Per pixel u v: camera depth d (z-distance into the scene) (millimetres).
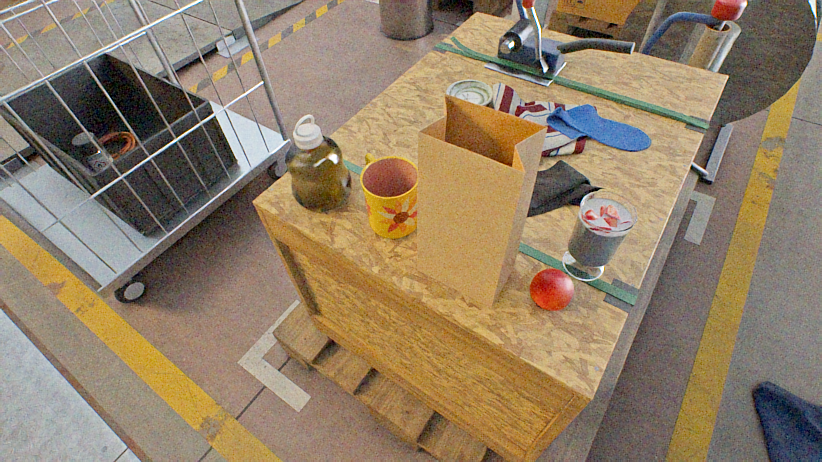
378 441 1110
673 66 935
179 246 1544
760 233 1450
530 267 635
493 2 2387
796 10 1220
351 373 1078
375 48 2331
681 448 1064
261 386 1214
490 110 459
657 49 1489
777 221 1478
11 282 1483
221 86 2176
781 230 1454
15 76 2224
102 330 1349
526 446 832
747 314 1274
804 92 1908
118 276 1280
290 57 2318
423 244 582
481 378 728
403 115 876
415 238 679
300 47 2378
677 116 819
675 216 1334
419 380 949
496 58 975
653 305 1307
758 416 1100
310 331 1155
